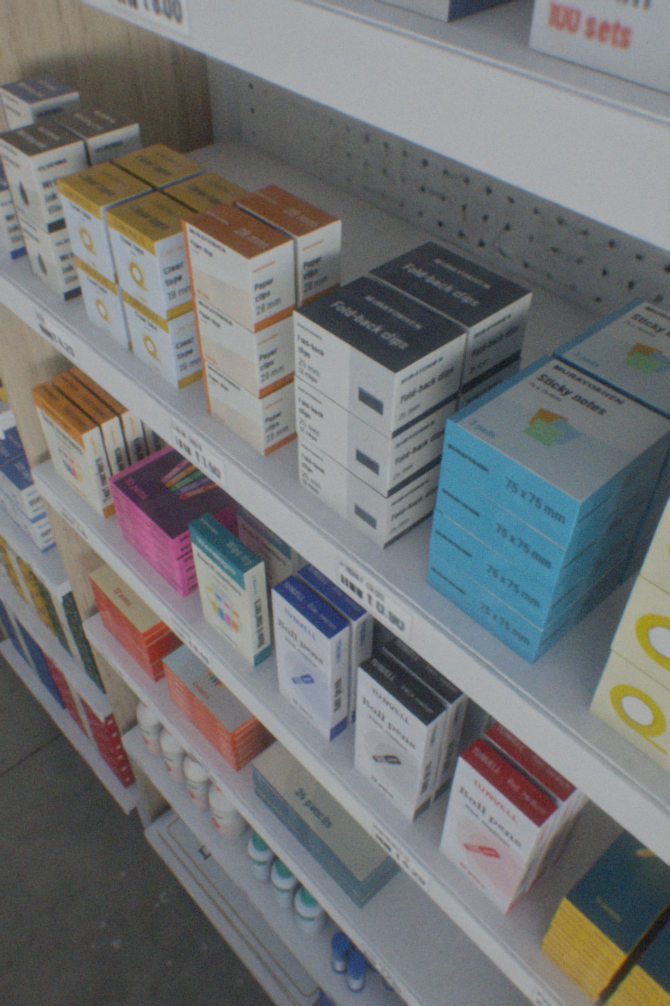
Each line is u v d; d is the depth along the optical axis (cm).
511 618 46.7
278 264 50.7
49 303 72.9
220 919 158.0
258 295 51.0
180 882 176.4
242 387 56.9
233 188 61.7
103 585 114.1
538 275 74.7
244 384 56.5
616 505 42.4
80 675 154.9
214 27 38.1
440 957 92.6
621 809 44.1
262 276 50.4
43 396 92.1
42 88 74.0
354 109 34.1
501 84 28.6
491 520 43.9
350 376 47.0
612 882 58.8
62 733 200.1
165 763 138.5
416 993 90.2
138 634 110.4
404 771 67.9
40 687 192.5
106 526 95.9
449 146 31.5
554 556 41.5
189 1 38.5
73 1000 161.1
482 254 78.3
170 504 85.7
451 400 49.3
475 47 29.7
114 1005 160.6
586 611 49.4
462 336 46.4
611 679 42.8
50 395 92.2
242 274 50.1
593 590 48.0
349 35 32.5
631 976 56.4
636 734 43.5
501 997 89.9
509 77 28.3
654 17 25.9
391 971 91.7
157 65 88.3
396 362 44.6
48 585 128.2
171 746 133.1
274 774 99.1
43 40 79.3
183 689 107.0
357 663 72.2
